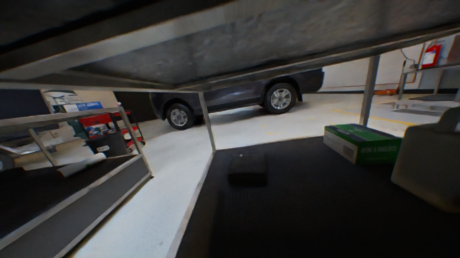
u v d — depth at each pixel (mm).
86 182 881
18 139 2872
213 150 999
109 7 89
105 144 1761
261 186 535
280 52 303
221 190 558
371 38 344
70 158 2895
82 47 104
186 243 373
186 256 341
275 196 474
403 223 321
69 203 720
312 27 193
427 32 363
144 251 664
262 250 323
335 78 4648
